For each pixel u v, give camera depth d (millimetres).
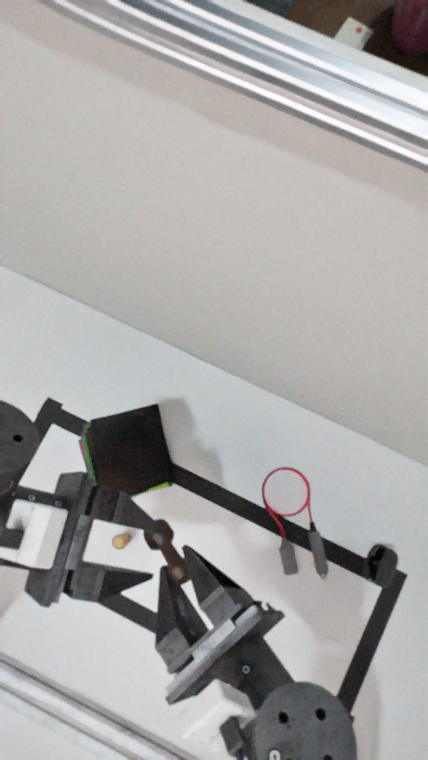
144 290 642
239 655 383
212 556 805
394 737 757
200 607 400
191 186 356
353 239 326
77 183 438
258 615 381
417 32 825
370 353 493
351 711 763
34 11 268
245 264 434
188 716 307
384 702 766
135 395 854
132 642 779
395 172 254
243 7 211
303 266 390
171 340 838
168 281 567
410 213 278
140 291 655
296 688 309
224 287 506
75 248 612
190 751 750
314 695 306
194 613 453
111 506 401
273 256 397
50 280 835
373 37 877
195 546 807
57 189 470
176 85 268
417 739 757
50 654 774
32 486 823
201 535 811
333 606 792
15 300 884
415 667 776
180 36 210
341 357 540
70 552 375
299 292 437
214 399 854
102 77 289
